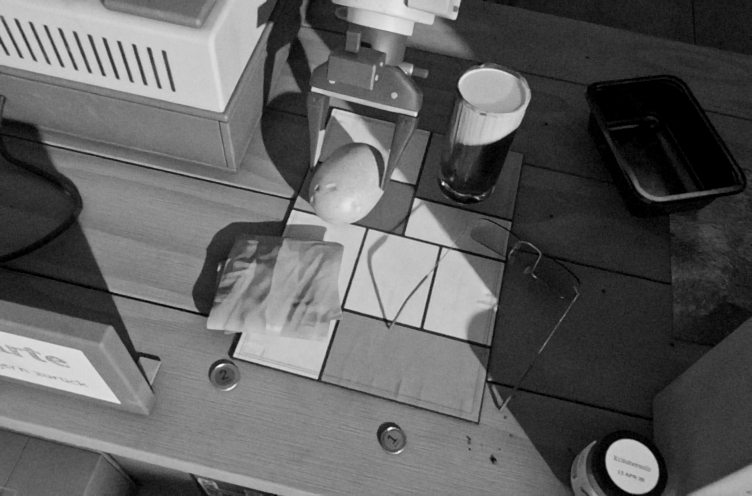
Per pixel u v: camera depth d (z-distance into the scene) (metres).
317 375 0.603
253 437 0.570
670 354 0.646
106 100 0.660
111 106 0.666
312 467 0.561
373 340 0.626
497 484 0.565
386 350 0.622
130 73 0.625
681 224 0.733
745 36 2.367
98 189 0.697
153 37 0.581
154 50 0.594
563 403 0.610
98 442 0.559
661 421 0.586
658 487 0.510
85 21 0.583
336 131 0.765
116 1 0.569
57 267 0.644
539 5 2.369
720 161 0.720
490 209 0.722
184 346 0.610
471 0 0.920
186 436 0.566
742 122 0.831
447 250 0.688
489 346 0.632
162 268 0.652
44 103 0.686
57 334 0.450
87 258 0.652
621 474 0.513
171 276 0.648
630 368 0.634
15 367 0.532
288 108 0.782
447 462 0.572
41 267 0.642
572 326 0.654
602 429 0.599
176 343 0.611
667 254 0.711
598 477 0.514
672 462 0.546
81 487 0.695
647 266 0.700
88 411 0.571
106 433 0.562
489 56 0.860
